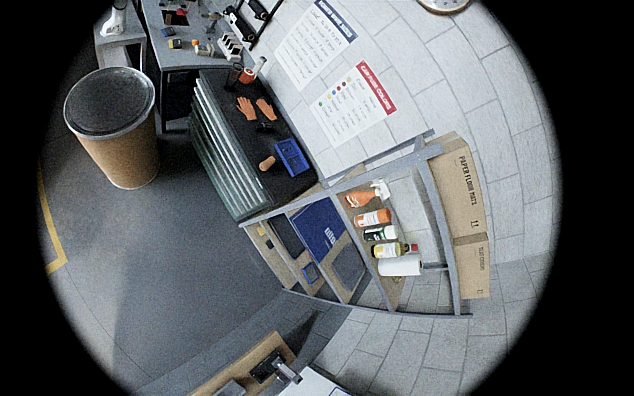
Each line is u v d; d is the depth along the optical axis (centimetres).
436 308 72.9
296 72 105.3
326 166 127.7
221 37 121.0
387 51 67.4
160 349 90.1
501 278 56.3
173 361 91.8
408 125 79.7
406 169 90.9
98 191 96.1
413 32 54.5
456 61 49.3
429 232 95.5
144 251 113.0
